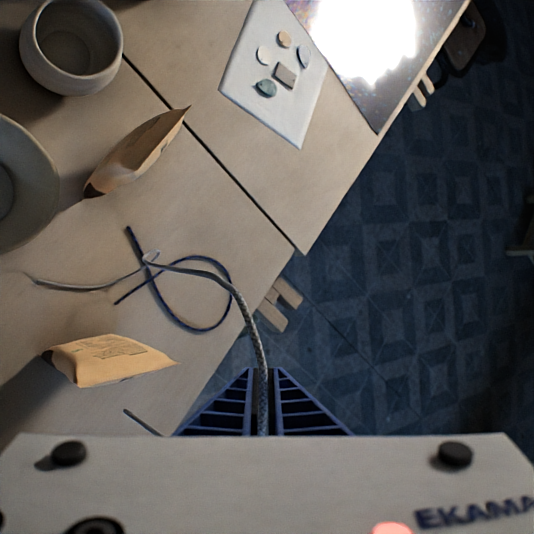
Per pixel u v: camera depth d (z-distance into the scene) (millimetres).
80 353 384
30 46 421
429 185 2247
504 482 72
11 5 455
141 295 538
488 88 2595
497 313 2593
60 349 419
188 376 571
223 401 137
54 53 480
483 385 2501
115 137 524
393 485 73
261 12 644
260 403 160
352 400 1920
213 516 66
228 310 602
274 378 156
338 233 1891
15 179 441
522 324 2765
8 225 420
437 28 887
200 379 581
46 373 478
